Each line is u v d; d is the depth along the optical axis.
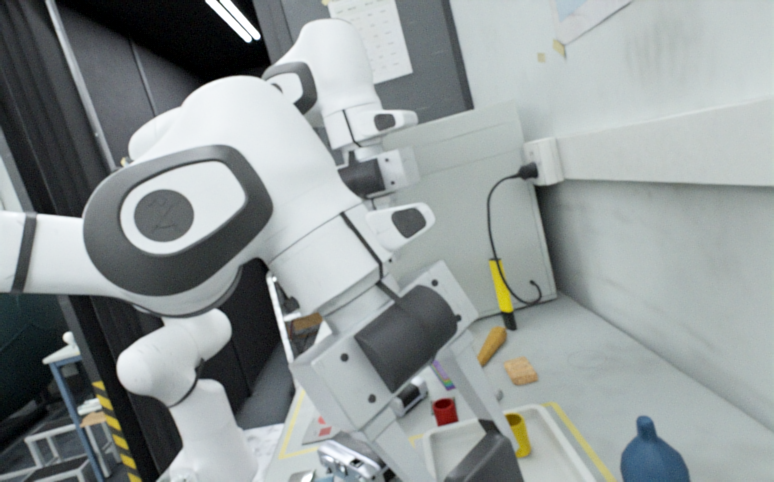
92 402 2.272
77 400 3.336
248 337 3.024
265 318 3.461
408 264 0.954
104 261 0.246
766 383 0.490
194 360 0.902
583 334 0.790
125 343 1.624
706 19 0.440
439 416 0.606
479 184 0.927
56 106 1.516
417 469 0.304
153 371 0.820
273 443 1.077
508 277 0.959
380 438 0.297
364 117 0.590
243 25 2.828
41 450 2.858
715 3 0.424
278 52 1.492
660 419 0.532
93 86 2.018
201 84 3.441
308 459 0.645
